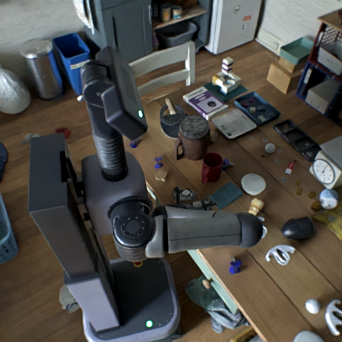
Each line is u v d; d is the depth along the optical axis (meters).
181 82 2.992
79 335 1.712
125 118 0.604
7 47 2.677
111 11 2.402
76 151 2.488
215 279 1.178
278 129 1.544
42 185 0.784
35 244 2.025
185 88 1.768
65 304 1.782
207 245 0.830
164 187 1.373
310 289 1.114
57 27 2.788
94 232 1.152
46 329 1.730
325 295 1.101
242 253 1.193
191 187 1.372
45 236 0.830
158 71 3.094
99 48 2.745
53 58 2.633
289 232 1.214
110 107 0.611
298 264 1.167
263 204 1.280
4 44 2.650
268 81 2.996
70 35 2.803
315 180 1.392
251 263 1.170
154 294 1.591
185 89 1.763
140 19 2.582
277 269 1.156
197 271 1.917
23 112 2.755
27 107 2.793
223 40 3.113
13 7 2.510
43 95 2.800
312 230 1.204
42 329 1.730
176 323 1.526
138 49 2.757
